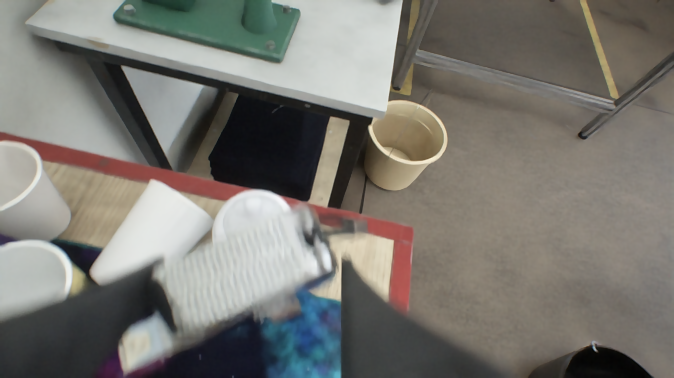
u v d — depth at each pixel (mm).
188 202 331
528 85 1518
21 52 482
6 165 333
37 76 515
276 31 503
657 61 2186
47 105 544
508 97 1790
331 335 361
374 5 597
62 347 82
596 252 1399
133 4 484
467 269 1274
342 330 83
